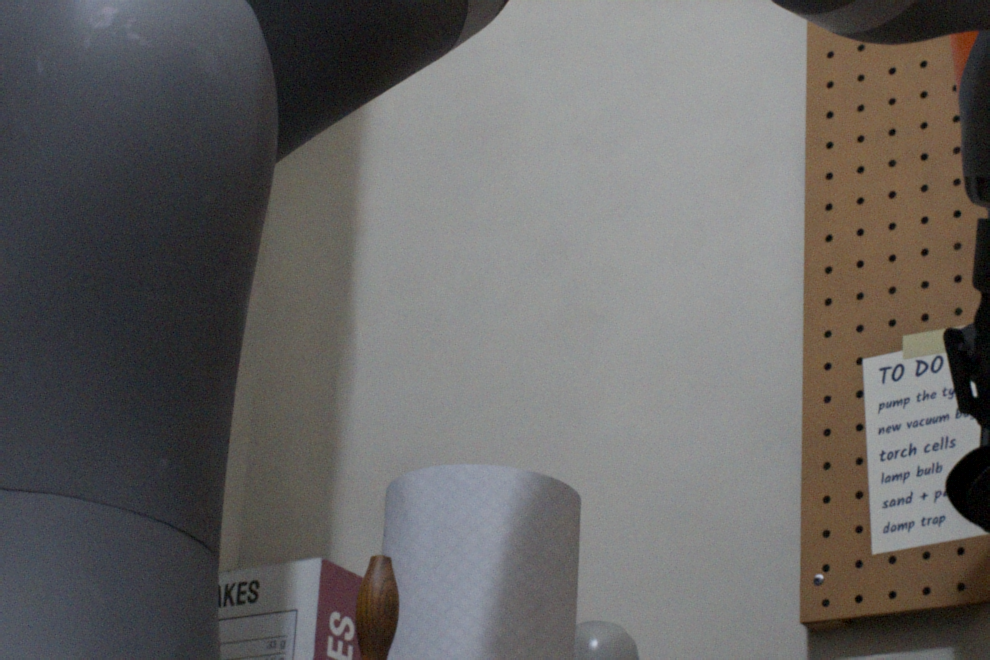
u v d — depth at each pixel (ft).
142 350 3.794
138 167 3.813
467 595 5.541
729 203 7.060
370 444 7.399
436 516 5.623
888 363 6.559
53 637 3.603
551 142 7.436
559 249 7.295
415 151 7.679
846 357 6.628
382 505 7.306
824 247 6.770
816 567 6.472
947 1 5.389
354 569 7.280
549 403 7.137
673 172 7.188
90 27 3.858
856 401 6.571
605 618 6.820
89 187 3.788
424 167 7.641
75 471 3.718
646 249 7.147
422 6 4.442
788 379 6.784
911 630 6.373
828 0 5.319
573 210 7.316
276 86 4.426
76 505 3.704
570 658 5.641
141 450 3.777
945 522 6.334
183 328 3.837
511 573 5.570
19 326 3.746
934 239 6.615
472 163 7.555
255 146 3.960
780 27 7.170
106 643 3.636
